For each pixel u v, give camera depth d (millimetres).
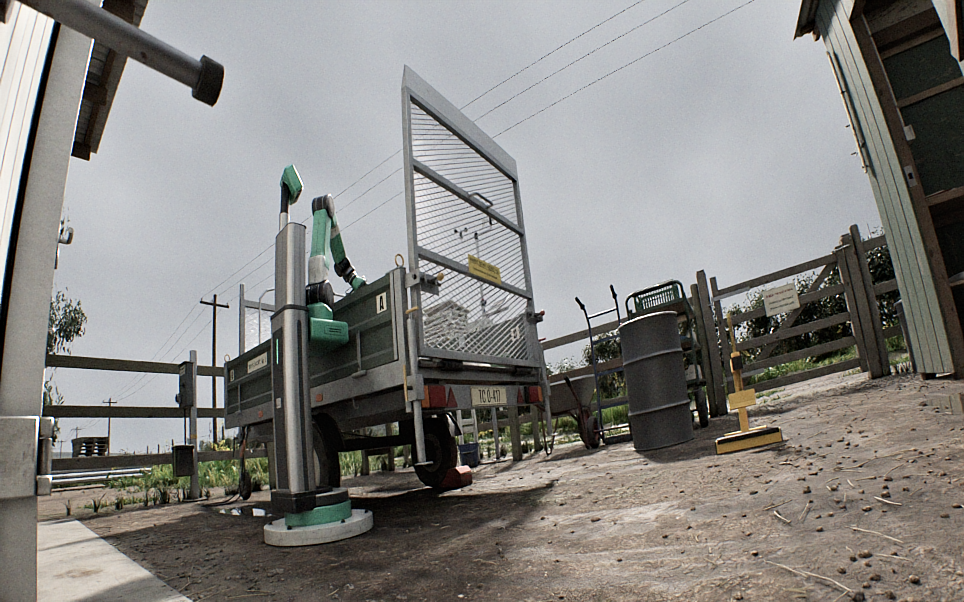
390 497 2662
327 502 1547
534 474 2806
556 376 5356
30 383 672
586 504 1493
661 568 733
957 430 956
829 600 451
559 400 4251
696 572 673
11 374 646
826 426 1687
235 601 835
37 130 733
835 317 3519
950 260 2164
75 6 297
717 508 1009
